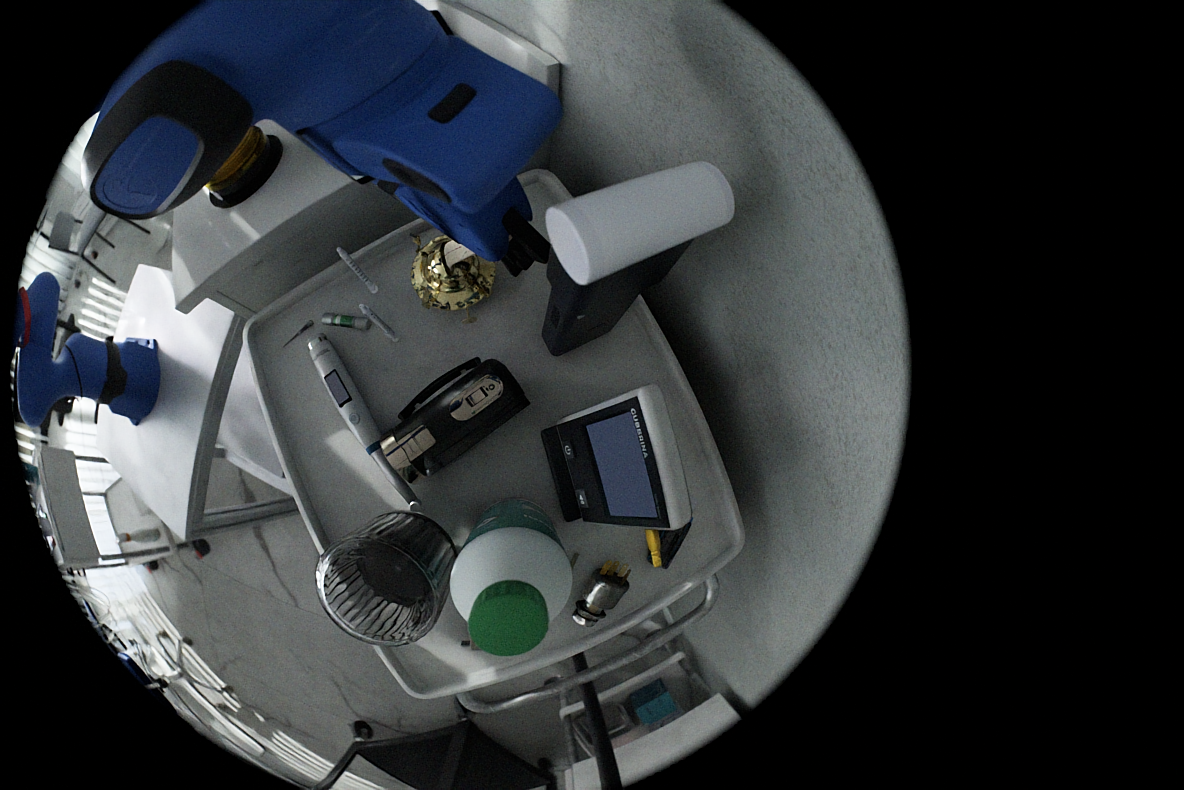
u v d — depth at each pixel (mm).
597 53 226
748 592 358
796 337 194
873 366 109
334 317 382
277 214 353
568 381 352
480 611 141
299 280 473
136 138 71
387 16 85
